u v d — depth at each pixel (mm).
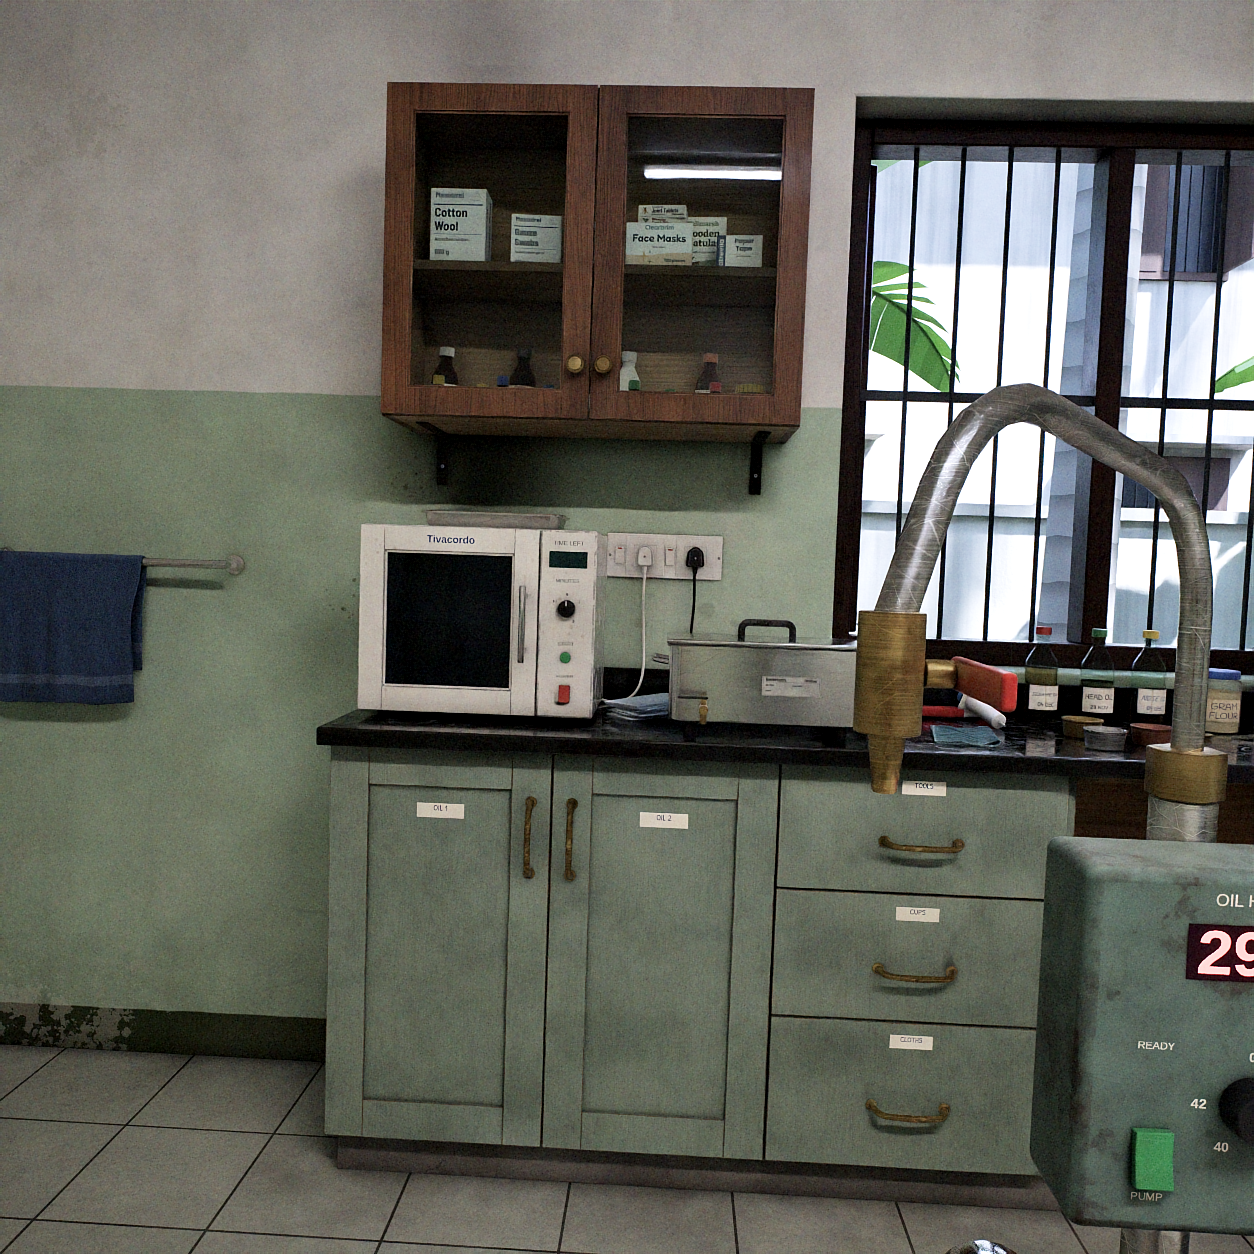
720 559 2246
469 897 1863
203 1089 2219
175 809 2340
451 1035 1879
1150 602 2341
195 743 2329
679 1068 1864
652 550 2244
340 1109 1888
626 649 2273
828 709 1785
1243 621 2334
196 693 2322
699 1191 1916
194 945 2356
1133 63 2157
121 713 2333
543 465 2258
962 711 2155
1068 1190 563
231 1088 2227
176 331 2278
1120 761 1746
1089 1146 556
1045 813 1801
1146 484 569
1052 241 2306
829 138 2193
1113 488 2310
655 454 2246
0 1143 1994
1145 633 2139
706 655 1789
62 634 2234
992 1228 1837
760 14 2185
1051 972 597
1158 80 2157
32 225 2279
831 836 1820
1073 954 566
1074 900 567
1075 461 3952
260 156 2248
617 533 2253
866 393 2344
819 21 2180
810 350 2220
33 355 2295
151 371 2285
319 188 2245
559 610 1892
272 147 2246
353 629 2298
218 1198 1847
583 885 1844
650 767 1827
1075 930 564
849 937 1829
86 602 2228
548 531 1902
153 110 2253
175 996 2365
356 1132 1889
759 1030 1845
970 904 1816
